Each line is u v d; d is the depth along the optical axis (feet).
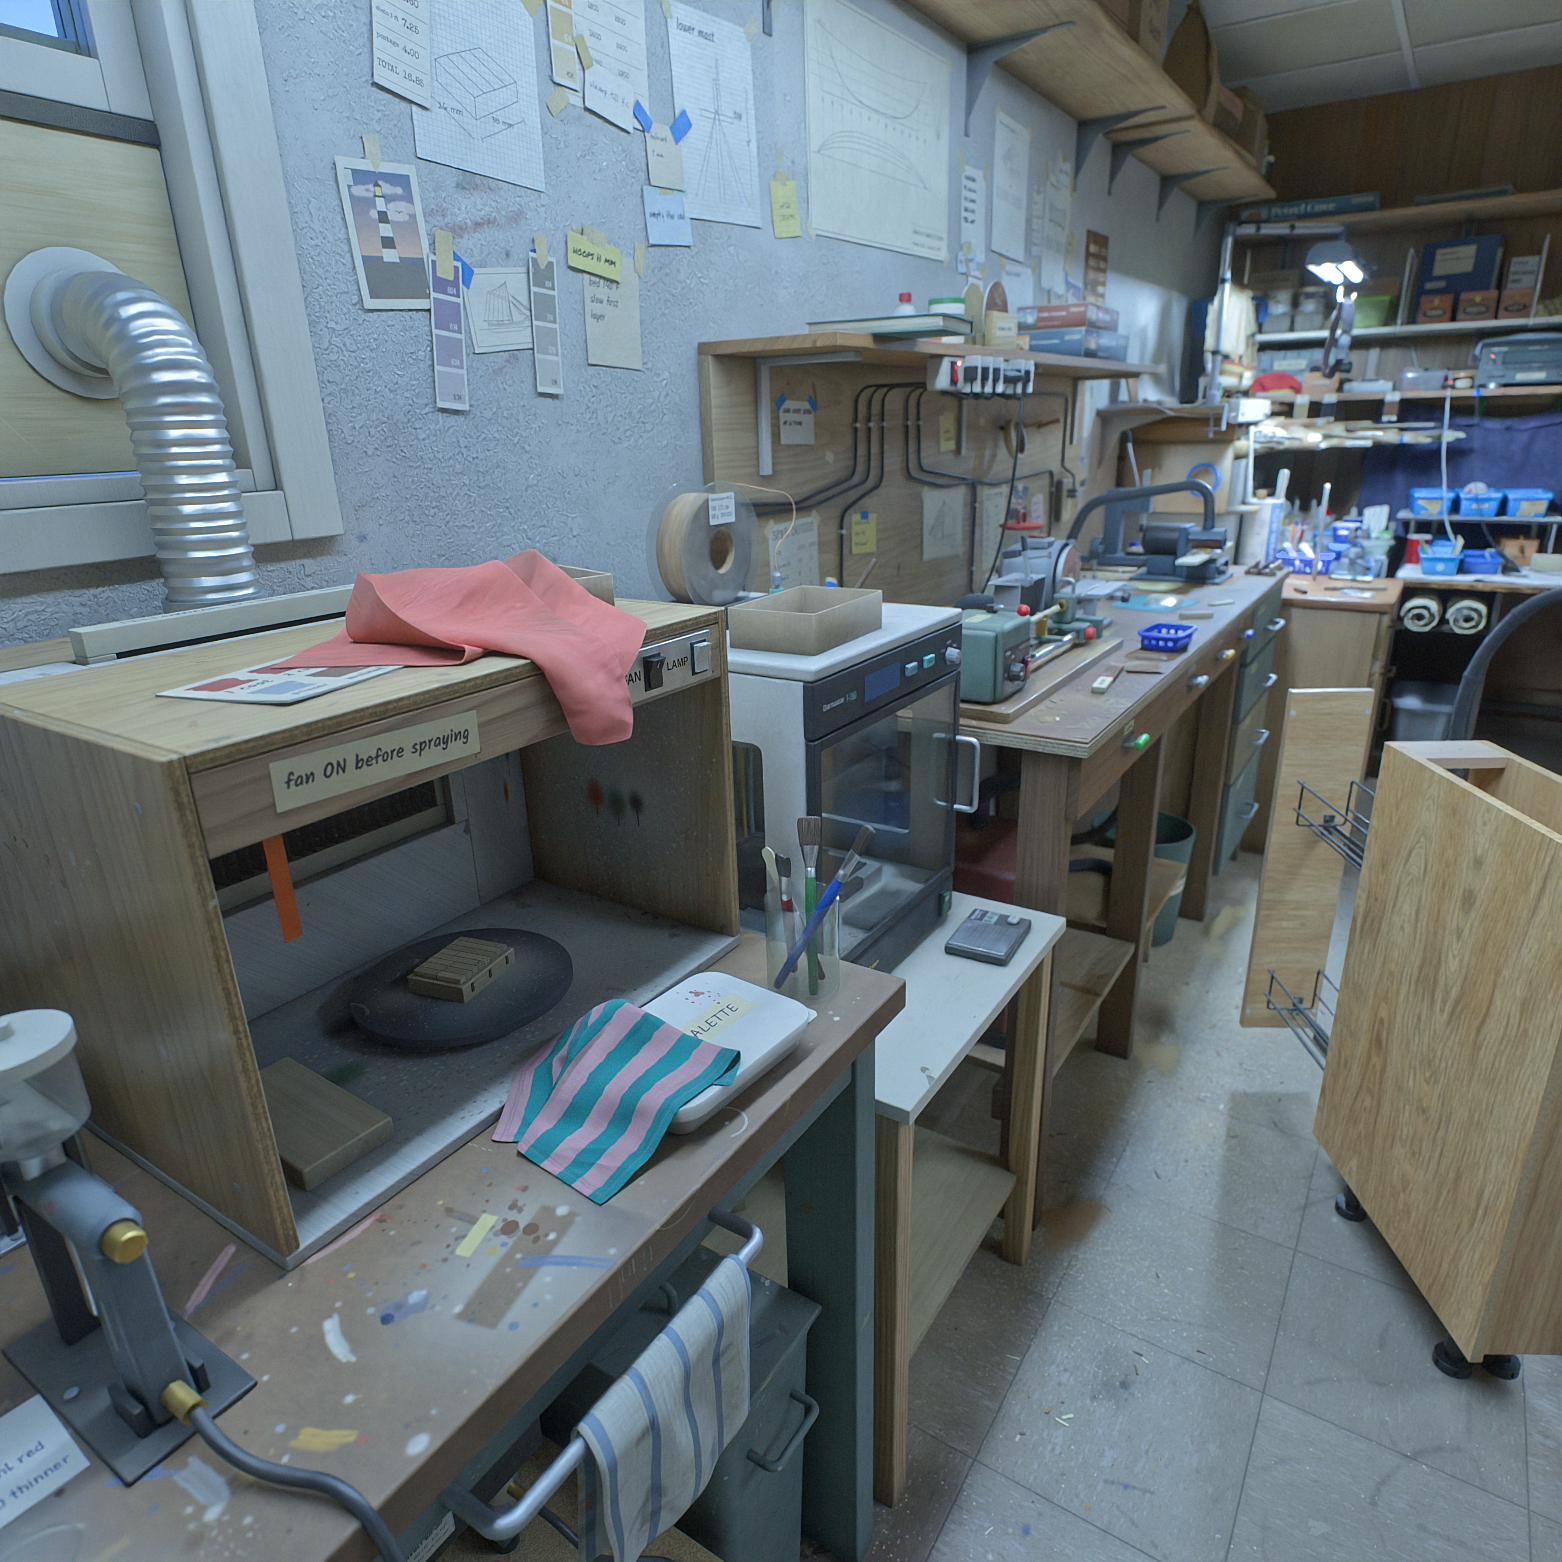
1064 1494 4.237
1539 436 12.226
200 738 1.836
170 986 1.991
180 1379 1.788
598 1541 2.228
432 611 2.585
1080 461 9.937
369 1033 2.776
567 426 4.397
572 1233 2.190
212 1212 2.244
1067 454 9.586
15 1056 1.654
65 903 2.170
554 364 4.259
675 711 3.184
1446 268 12.202
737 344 4.876
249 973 2.917
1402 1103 4.899
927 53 6.400
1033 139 7.974
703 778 3.206
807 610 4.106
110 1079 2.352
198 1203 2.277
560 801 3.615
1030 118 7.862
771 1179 5.220
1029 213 8.146
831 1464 3.869
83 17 2.868
